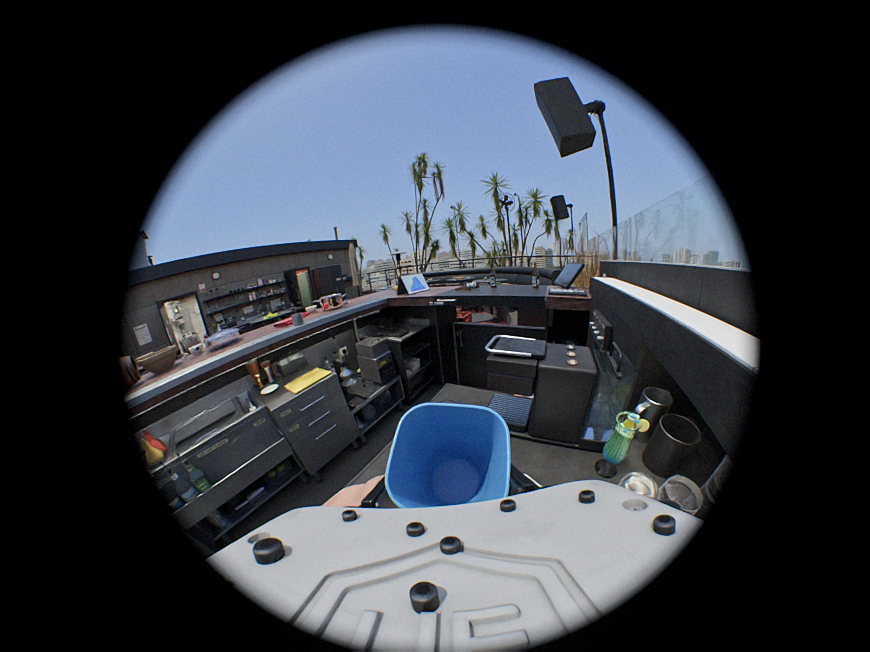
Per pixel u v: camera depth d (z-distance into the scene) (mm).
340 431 1370
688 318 252
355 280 5719
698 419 336
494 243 6708
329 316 1478
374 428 1838
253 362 1214
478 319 3465
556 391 398
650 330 365
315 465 1173
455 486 165
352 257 5515
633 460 333
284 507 1005
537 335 1727
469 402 668
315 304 6375
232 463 769
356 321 2122
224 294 3749
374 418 1728
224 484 649
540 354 417
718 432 125
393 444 107
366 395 1612
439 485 167
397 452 109
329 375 1307
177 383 612
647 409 355
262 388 1145
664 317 301
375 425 1878
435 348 2312
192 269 2911
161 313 2196
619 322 603
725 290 208
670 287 430
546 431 441
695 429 246
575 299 1213
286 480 1071
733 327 181
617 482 302
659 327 322
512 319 3880
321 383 1232
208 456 658
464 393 720
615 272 1004
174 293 2705
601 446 378
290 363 1369
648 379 428
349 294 7572
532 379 419
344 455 1521
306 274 6993
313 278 6121
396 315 2425
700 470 231
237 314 4200
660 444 277
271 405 984
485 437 135
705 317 245
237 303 4165
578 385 369
